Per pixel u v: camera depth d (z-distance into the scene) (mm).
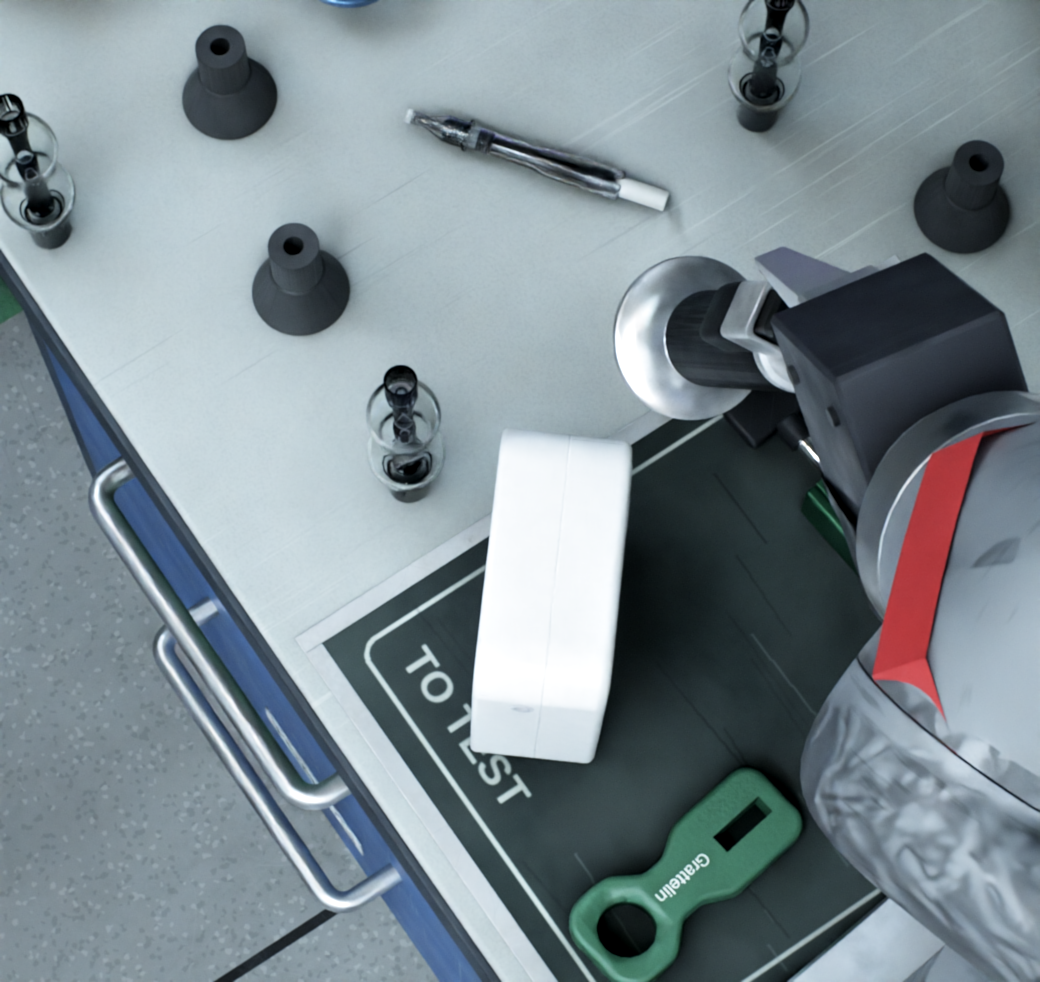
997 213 1251
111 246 1259
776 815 1167
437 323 1249
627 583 1213
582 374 1243
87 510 2165
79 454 2179
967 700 694
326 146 1275
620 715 1195
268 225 1263
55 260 1257
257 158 1273
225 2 1297
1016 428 740
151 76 1285
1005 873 690
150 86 1284
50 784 2099
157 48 1290
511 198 1268
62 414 2188
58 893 2073
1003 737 692
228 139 1275
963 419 755
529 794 1185
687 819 1167
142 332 1247
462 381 1241
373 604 1209
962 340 779
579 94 1284
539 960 1163
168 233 1262
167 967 2057
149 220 1263
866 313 810
